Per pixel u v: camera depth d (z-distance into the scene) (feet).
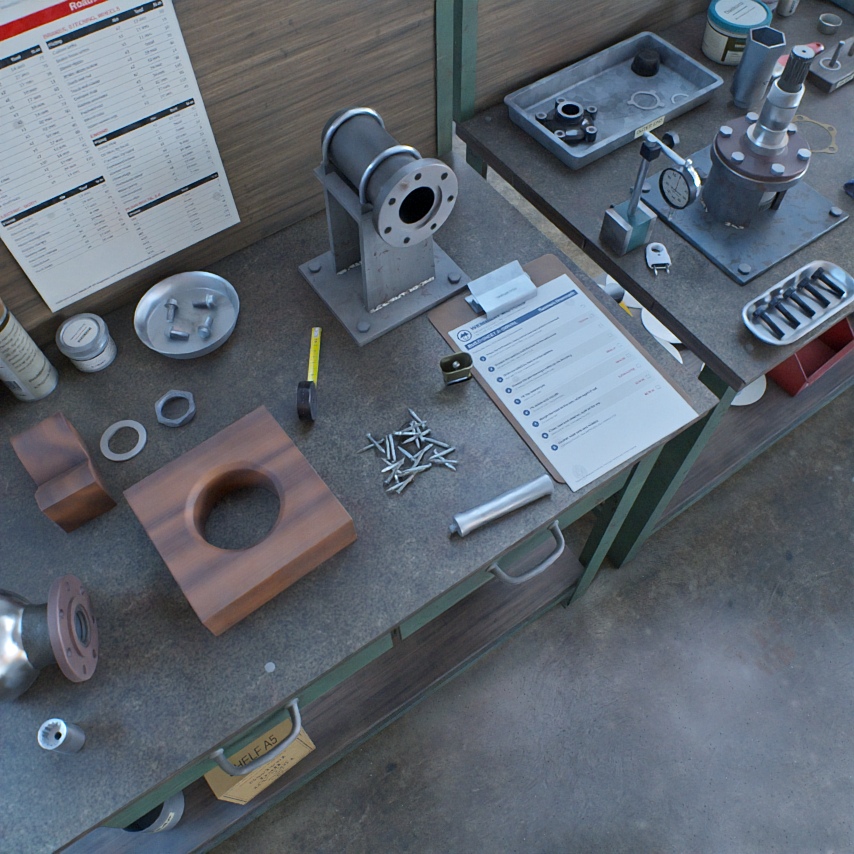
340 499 3.045
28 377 3.196
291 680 2.679
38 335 3.401
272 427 2.997
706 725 5.248
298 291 3.617
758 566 5.845
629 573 5.841
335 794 5.070
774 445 6.399
